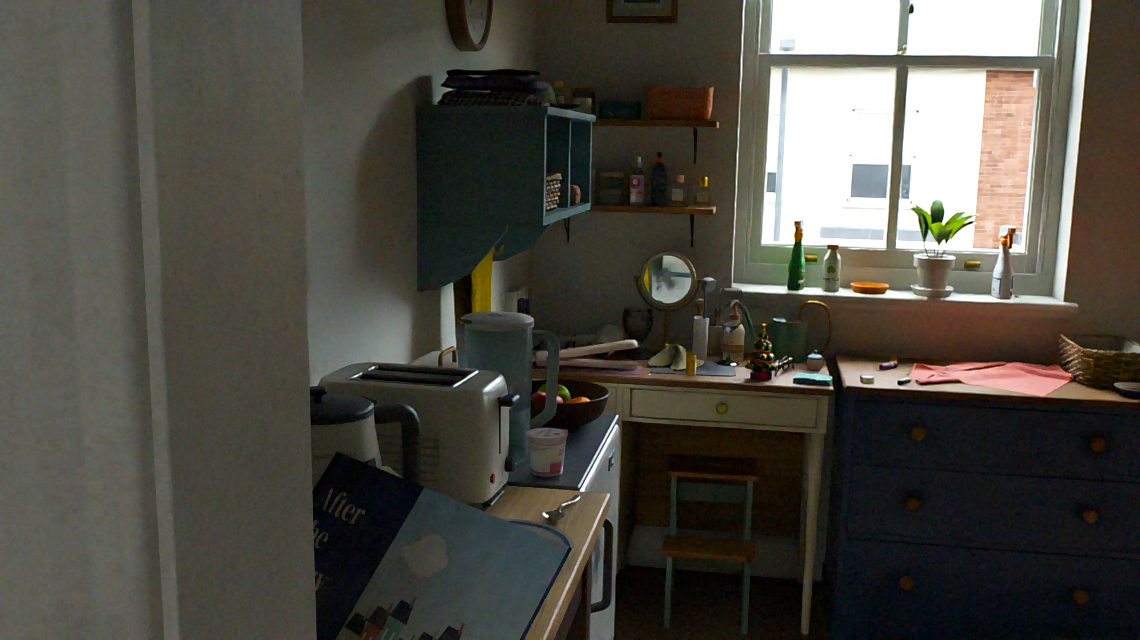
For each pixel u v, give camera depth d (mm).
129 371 296
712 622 3115
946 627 2922
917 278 3355
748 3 3310
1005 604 2886
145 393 303
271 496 376
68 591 305
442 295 2476
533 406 1932
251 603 364
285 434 385
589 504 1575
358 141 1914
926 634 2928
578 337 3322
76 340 294
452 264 2262
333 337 1845
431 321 2402
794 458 3355
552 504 1572
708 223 3318
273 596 381
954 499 2864
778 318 3233
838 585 2963
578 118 2519
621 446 3018
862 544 2931
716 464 3214
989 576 2881
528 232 2836
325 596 877
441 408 1458
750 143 3382
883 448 2876
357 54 1888
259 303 360
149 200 295
